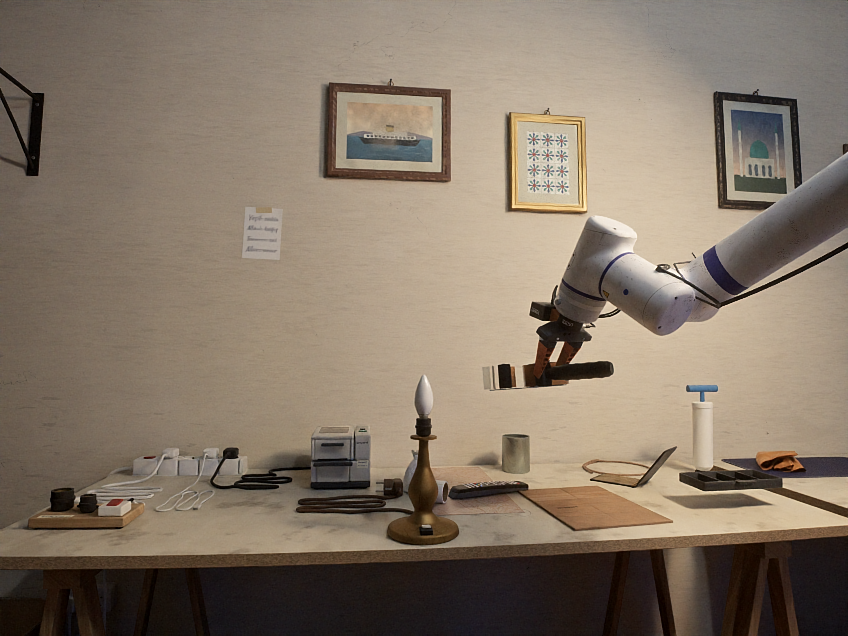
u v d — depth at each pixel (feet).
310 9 5.420
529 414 5.434
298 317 5.224
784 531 3.306
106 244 5.052
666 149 5.788
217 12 5.306
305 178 5.312
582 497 4.053
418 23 5.544
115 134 5.121
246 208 5.224
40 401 4.898
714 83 5.908
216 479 4.610
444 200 5.463
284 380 5.173
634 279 3.116
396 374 5.302
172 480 4.545
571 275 3.489
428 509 3.255
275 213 5.254
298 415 5.168
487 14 5.640
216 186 5.205
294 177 5.299
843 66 6.132
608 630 5.078
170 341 5.070
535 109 5.637
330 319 5.258
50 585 2.901
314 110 5.362
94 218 5.053
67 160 5.053
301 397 5.182
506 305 5.473
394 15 5.519
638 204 5.709
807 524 3.388
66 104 5.082
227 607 4.984
